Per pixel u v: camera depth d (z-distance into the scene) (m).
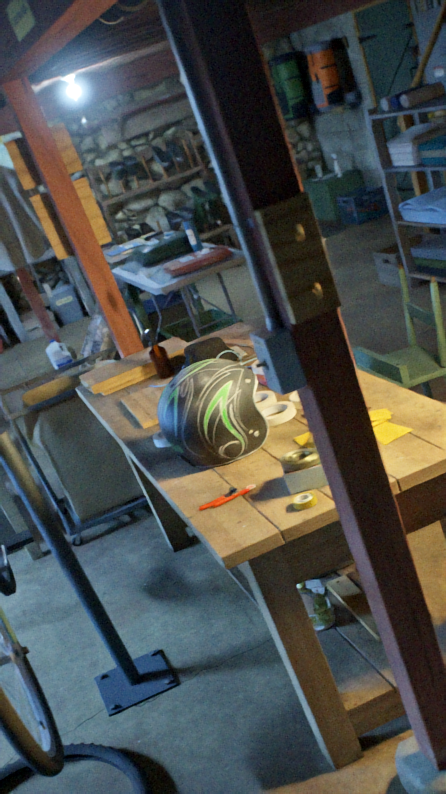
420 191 5.847
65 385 3.979
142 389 2.974
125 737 2.591
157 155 8.122
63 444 3.650
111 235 8.520
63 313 8.221
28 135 2.966
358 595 2.531
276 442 2.206
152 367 3.074
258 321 6.233
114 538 3.819
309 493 1.867
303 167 8.857
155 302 5.902
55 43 2.165
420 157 5.063
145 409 2.717
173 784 2.353
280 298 1.389
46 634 3.270
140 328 7.191
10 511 3.746
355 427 1.523
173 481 2.193
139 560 3.562
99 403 2.987
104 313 3.295
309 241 1.340
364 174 8.290
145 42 5.975
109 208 8.406
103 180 8.166
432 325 3.217
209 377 2.093
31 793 2.502
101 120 8.026
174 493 2.126
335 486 1.616
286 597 1.942
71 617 3.324
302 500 1.872
